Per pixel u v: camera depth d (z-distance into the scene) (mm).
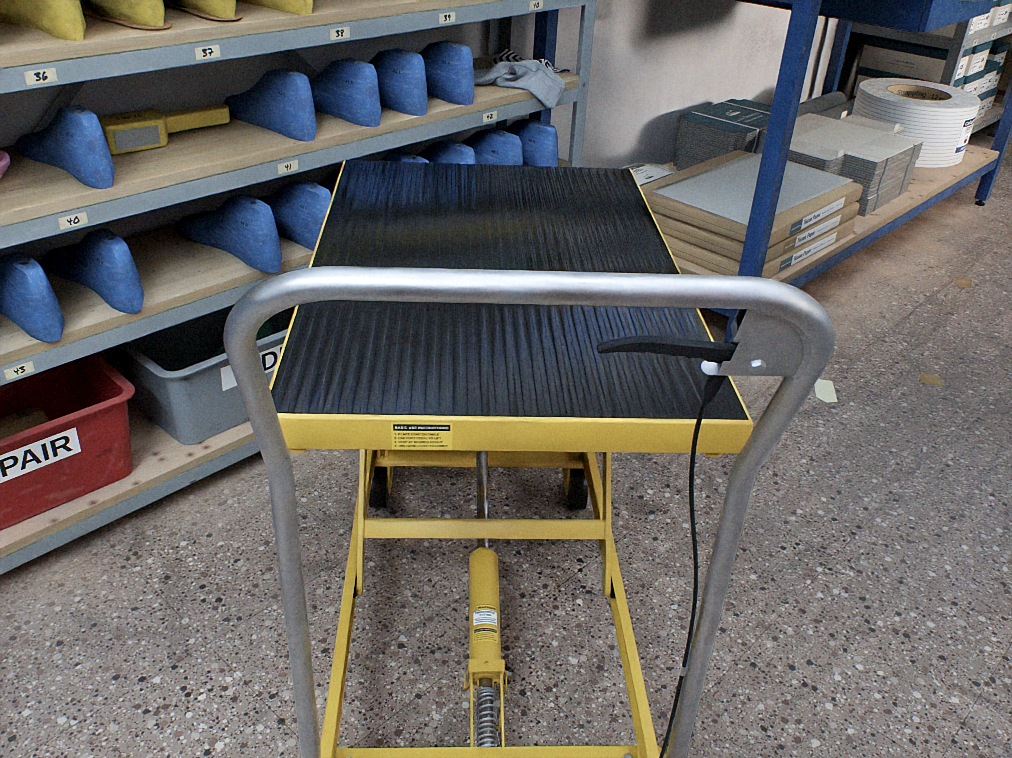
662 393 877
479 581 1340
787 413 676
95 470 1510
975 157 3046
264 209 1505
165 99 1622
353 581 1317
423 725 1288
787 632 1470
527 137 1986
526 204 1286
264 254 1527
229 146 1486
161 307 1445
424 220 1218
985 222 3092
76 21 1199
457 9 1649
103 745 1237
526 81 1881
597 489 1525
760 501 1753
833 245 2339
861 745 1295
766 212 1924
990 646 1465
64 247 1520
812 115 2804
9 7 1260
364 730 1277
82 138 1264
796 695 1364
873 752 1286
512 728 1291
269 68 1750
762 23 3038
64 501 1495
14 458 1392
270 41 1399
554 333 968
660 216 2219
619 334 973
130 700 1300
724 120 2713
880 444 1936
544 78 1910
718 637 1454
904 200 2653
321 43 1467
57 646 1376
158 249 1607
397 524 1333
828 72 3421
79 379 1637
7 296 1326
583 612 1486
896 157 2523
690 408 857
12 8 1258
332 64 1617
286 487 754
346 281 542
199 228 1618
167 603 1460
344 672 1224
